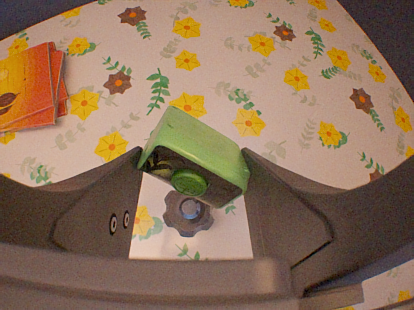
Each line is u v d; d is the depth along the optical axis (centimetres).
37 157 35.3
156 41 43.3
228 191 11.6
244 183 11.2
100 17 44.7
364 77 44.9
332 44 46.9
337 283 5.7
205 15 46.3
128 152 12.0
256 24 46.5
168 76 41.1
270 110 40.5
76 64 40.9
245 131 39.0
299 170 37.6
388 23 42.3
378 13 43.5
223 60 42.9
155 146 10.4
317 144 39.3
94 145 36.6
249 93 41.2
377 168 38.8
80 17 44.5
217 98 40.4
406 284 32.6
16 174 34.2
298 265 7.0
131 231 12.0
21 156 35.1
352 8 49.3
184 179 11.1
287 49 45.1
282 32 46.4
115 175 9.4
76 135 36.9
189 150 10.5
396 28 41.1
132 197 12.0
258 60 43.6
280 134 39.3
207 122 39.0
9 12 37.9
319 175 37.6
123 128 37.7
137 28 44.1
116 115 38.3
